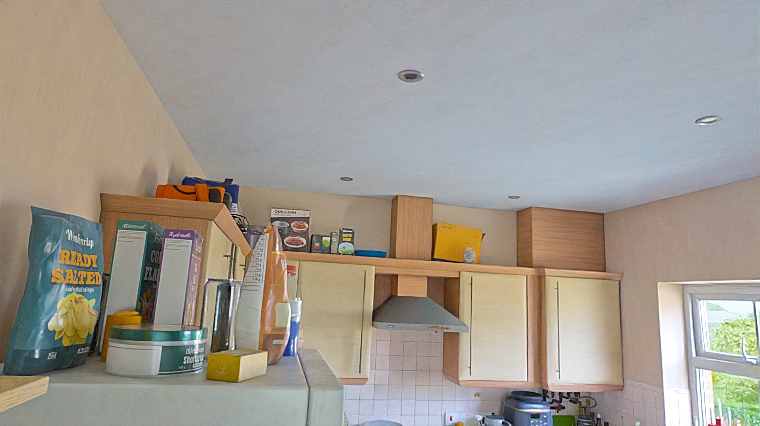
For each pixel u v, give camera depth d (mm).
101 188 1372
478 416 3222
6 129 888
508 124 1950
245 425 745
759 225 2462
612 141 2086
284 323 1015
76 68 1148
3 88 867
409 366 3377
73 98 1146
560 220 3576
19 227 962
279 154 2546
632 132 1968
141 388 724
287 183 3217
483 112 1840
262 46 1429
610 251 3554
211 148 2501
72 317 821
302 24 1301
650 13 1174
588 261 3565
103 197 1368
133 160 1633
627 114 1789
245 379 798
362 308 3069
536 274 3367
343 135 2190
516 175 2719
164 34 1390
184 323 1014
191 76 1658
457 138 2150
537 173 2655
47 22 997
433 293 3508
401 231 3339
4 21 852
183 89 1771
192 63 1561
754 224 2489
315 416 769
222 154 2602
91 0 1196
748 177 2522
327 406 776
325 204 3462
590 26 1241
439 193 3281
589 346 3272
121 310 999
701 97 1616
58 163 1101
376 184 3113
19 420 684
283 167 2808
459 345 3168
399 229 3339
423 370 3393
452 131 2065
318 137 2236
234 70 1595
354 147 2359
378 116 1937
